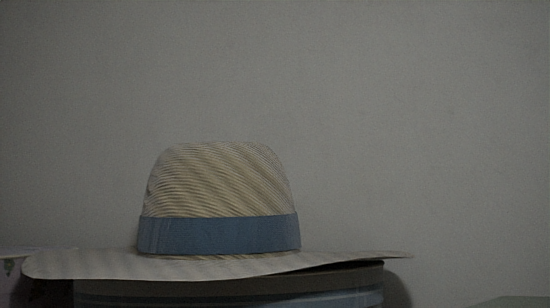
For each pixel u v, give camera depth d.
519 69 1.436
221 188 1.252
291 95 1.534
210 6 1.574
